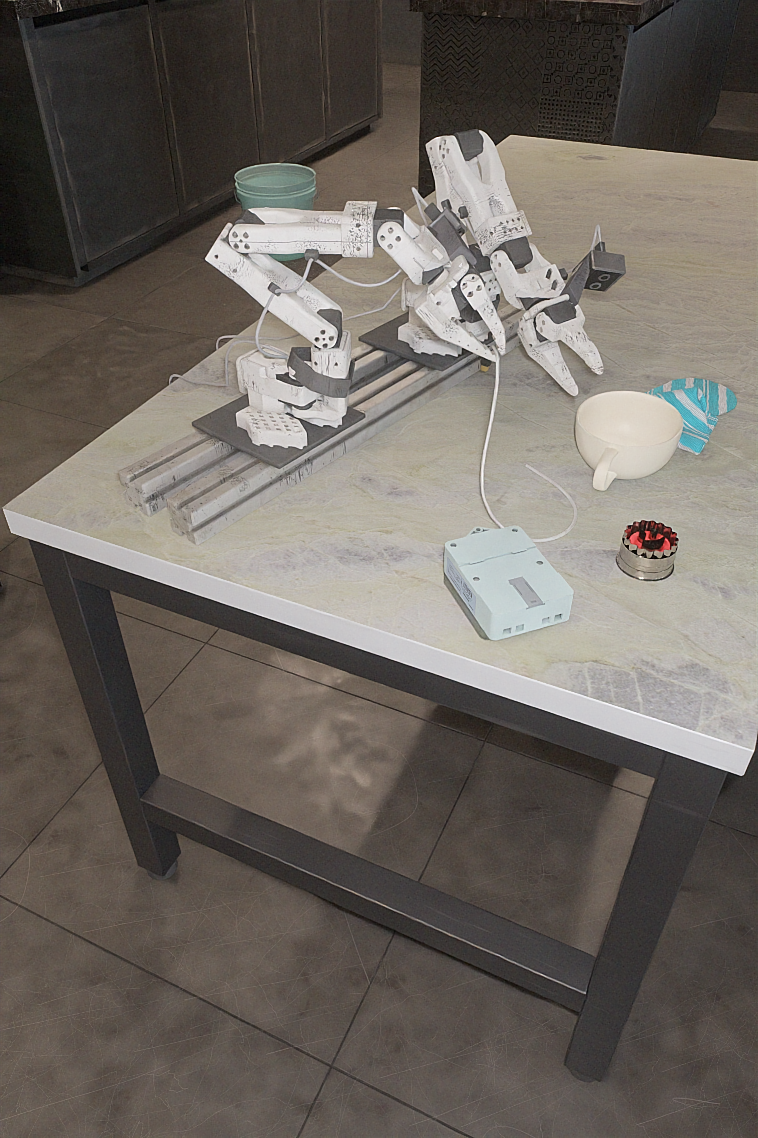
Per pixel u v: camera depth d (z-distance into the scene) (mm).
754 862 1379
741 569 825
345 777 1509
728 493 922
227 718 1613
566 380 956
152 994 1226
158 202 3390
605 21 2451
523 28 2575
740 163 1865
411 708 1628
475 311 1018
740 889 1343
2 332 2901
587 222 1582
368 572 825
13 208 3043
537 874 1365
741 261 1430
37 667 1716
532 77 2642
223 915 1316
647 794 1478
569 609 742
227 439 923
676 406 1013
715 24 3968
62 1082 1139
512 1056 1160
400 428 1028
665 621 771
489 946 1046
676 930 1293
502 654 741
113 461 977
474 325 1037
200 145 3527
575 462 970
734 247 1480
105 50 2942
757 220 1584
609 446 887
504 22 2587
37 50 2692
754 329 1231
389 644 771
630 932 890
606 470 871
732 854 1390
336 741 1570
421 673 791
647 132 3159
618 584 810
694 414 1008
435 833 1422
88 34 2859
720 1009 1205
